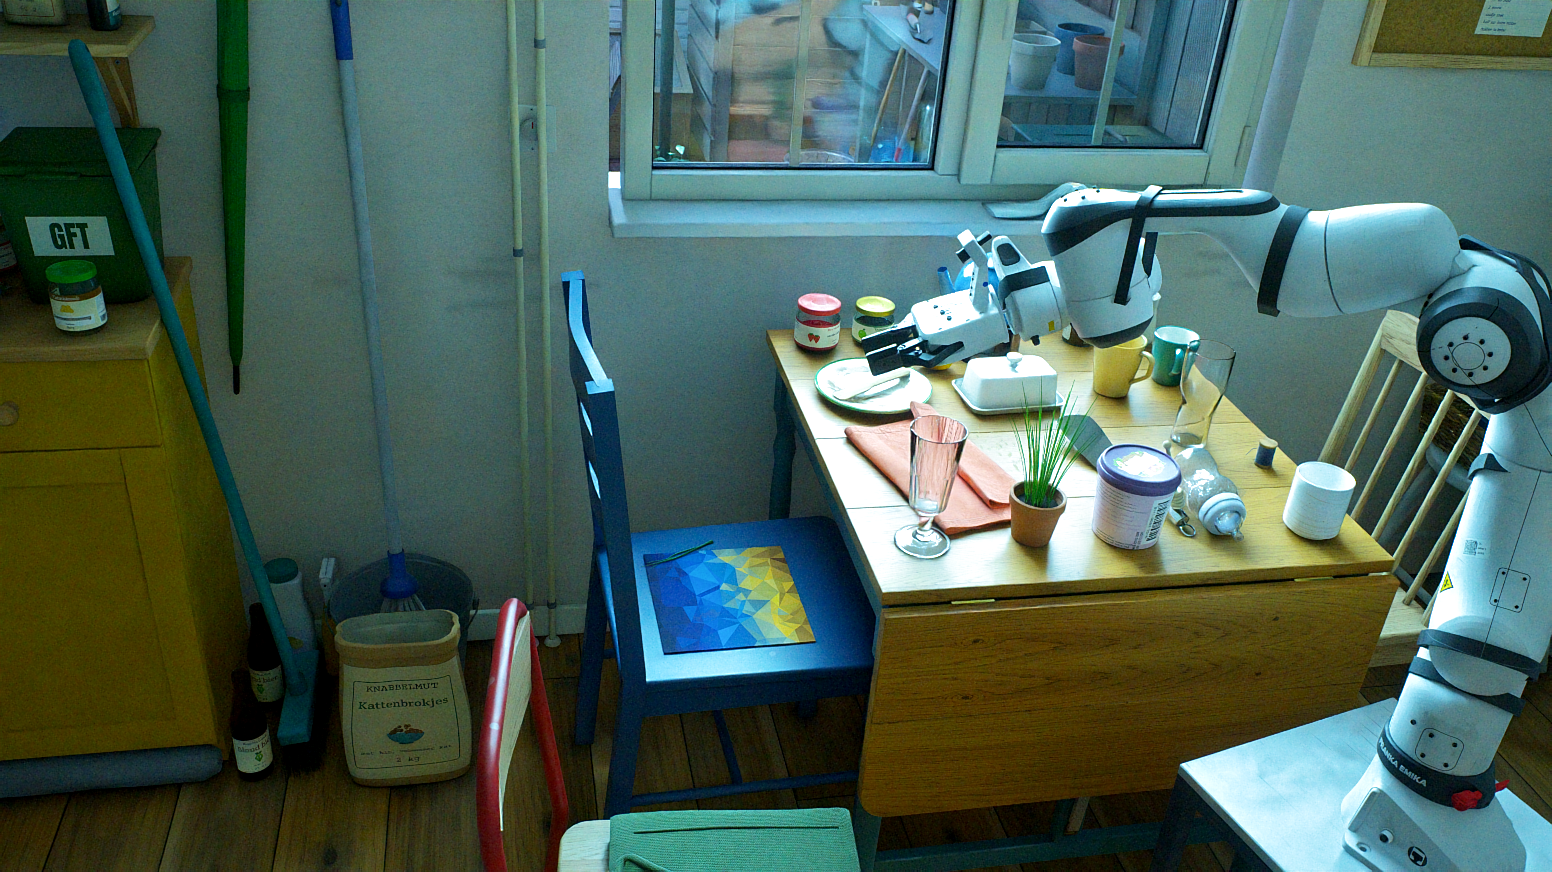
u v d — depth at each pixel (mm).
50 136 1964
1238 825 1558
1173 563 1774
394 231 2245
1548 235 2730
